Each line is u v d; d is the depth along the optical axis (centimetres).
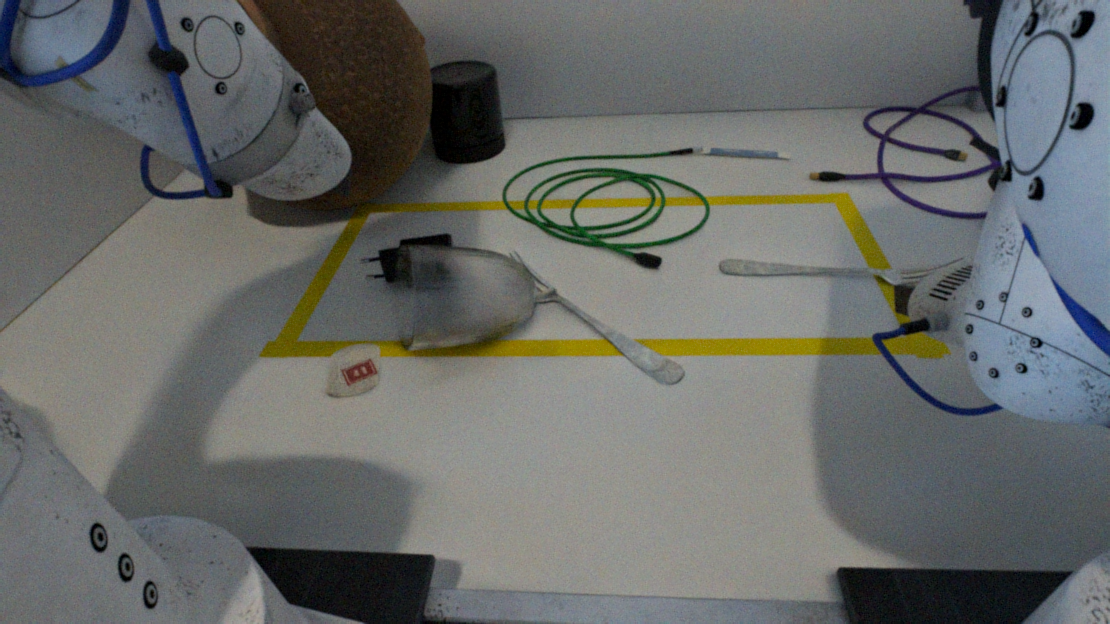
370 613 28.4
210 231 66.4
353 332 51.5
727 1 73.5
